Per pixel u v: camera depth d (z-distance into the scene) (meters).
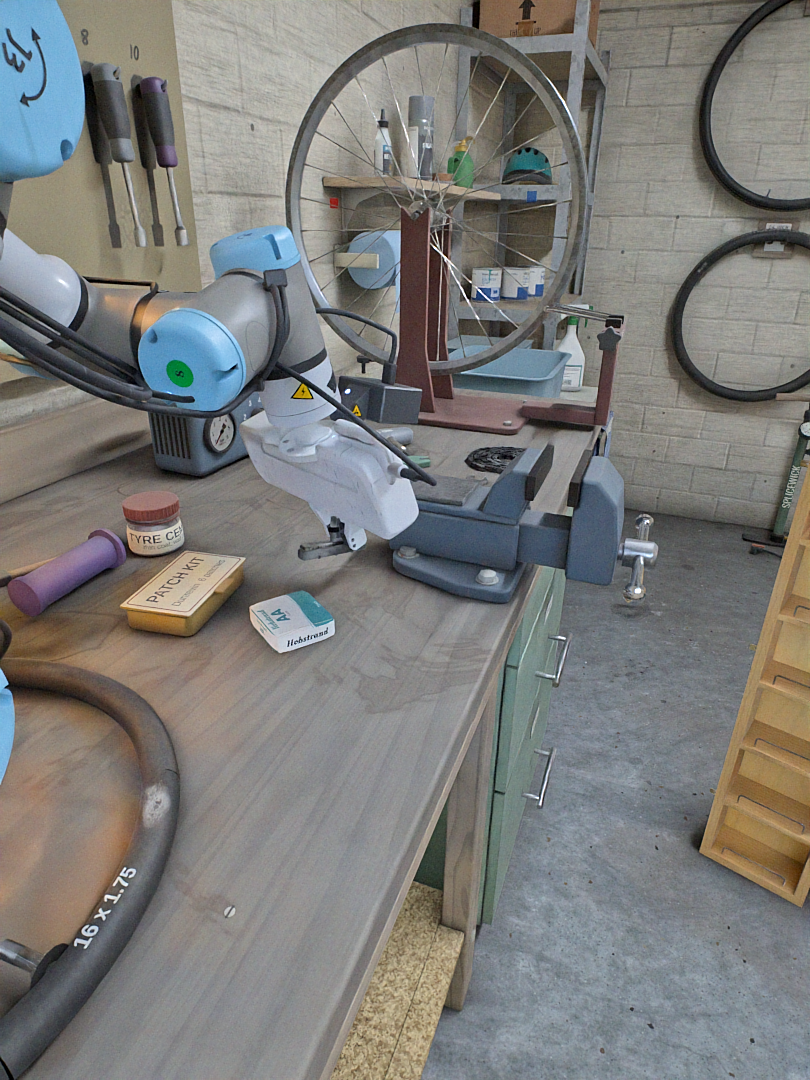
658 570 2.617
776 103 2.404
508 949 1.241
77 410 0.889
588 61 2.242
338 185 1.419
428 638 0.565
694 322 2.768
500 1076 1.057
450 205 2.071
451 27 0.987
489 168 2.571
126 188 0.855
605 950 1.243
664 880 1.378
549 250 2.852
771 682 1.236
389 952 1.022
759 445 2.865
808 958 1.237
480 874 1.081
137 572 0.660
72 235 0.830
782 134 2.432
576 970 1.209
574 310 1.113
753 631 2.235
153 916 0.337
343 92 1.450
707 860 1.424
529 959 1.225
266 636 0.552
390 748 0.447
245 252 0.460
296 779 0.421
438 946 1.032
